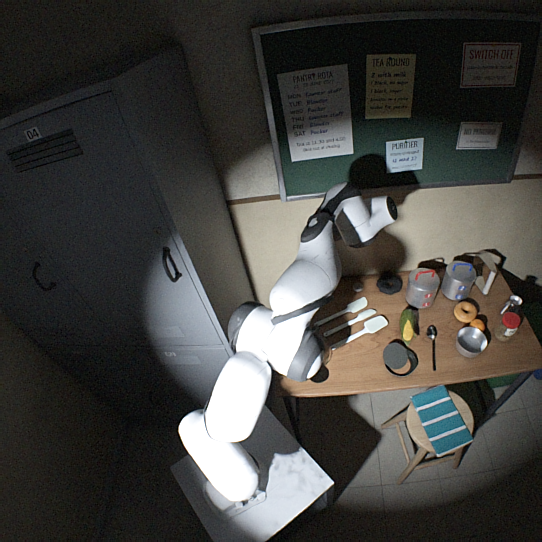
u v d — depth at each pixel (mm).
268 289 1561
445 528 1158
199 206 920
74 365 1324
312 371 616
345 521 1288
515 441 1353
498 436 1400
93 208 718
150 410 1629
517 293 1506
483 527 1111
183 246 787
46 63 866
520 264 1362
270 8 771
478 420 1439
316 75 880
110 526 1384
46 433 1203
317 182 1133
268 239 1347
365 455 1509
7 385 1059
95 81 548
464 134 957
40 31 794
